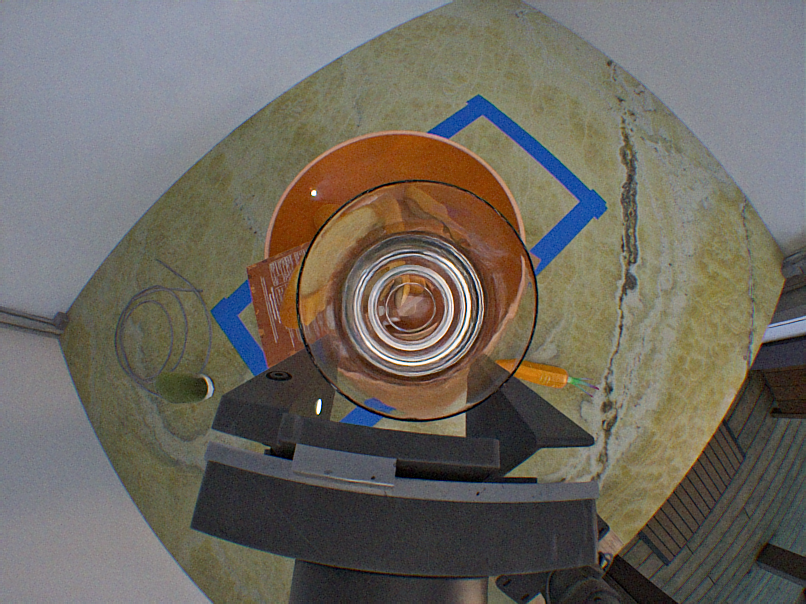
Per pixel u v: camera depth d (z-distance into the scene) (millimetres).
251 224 565
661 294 508
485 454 77
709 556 1066
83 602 217
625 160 562
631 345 495
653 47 502
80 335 544
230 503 66
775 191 450
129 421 505
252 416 82
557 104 592
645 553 1130
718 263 513
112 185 476
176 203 586
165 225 578
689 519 1131
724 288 502
